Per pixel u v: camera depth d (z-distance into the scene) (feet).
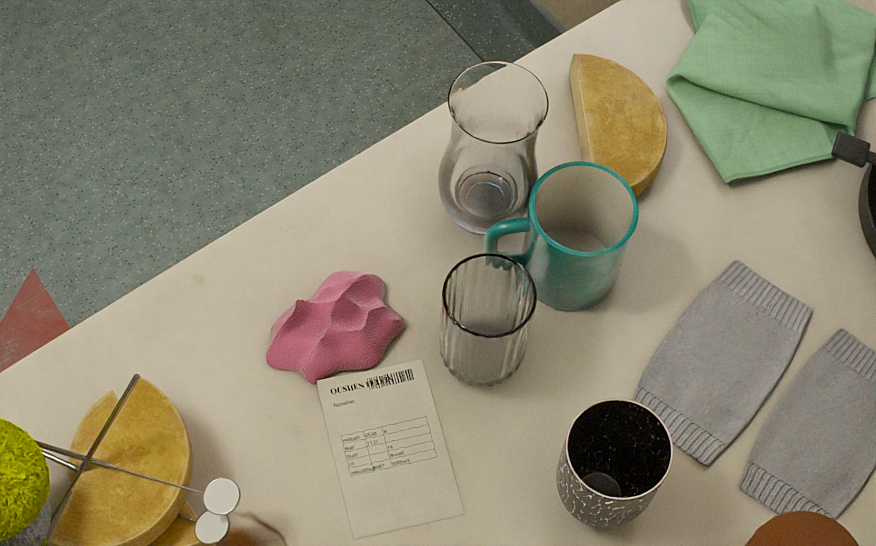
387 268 3.543
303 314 3.380
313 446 3.313
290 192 7.053
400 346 3.444
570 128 3.763
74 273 6.793
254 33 7.513
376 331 3.390
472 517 3.246
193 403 3.351
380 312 3.394
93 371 3.378
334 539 3.208
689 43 3.917
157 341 3.423
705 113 3.771
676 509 3.272
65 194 7.000
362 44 7.503
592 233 3.586
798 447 3.343
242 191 7.046
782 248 3.616
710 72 3.789
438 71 7.438
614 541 3.230
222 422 3.331
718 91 3.792
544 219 3.518
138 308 3.463
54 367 3.379
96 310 6.704
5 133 7.161
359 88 7.367
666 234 3.621
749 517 3.268
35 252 6.838
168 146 7.156
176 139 7.177
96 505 3.018
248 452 3.299
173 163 7.109
